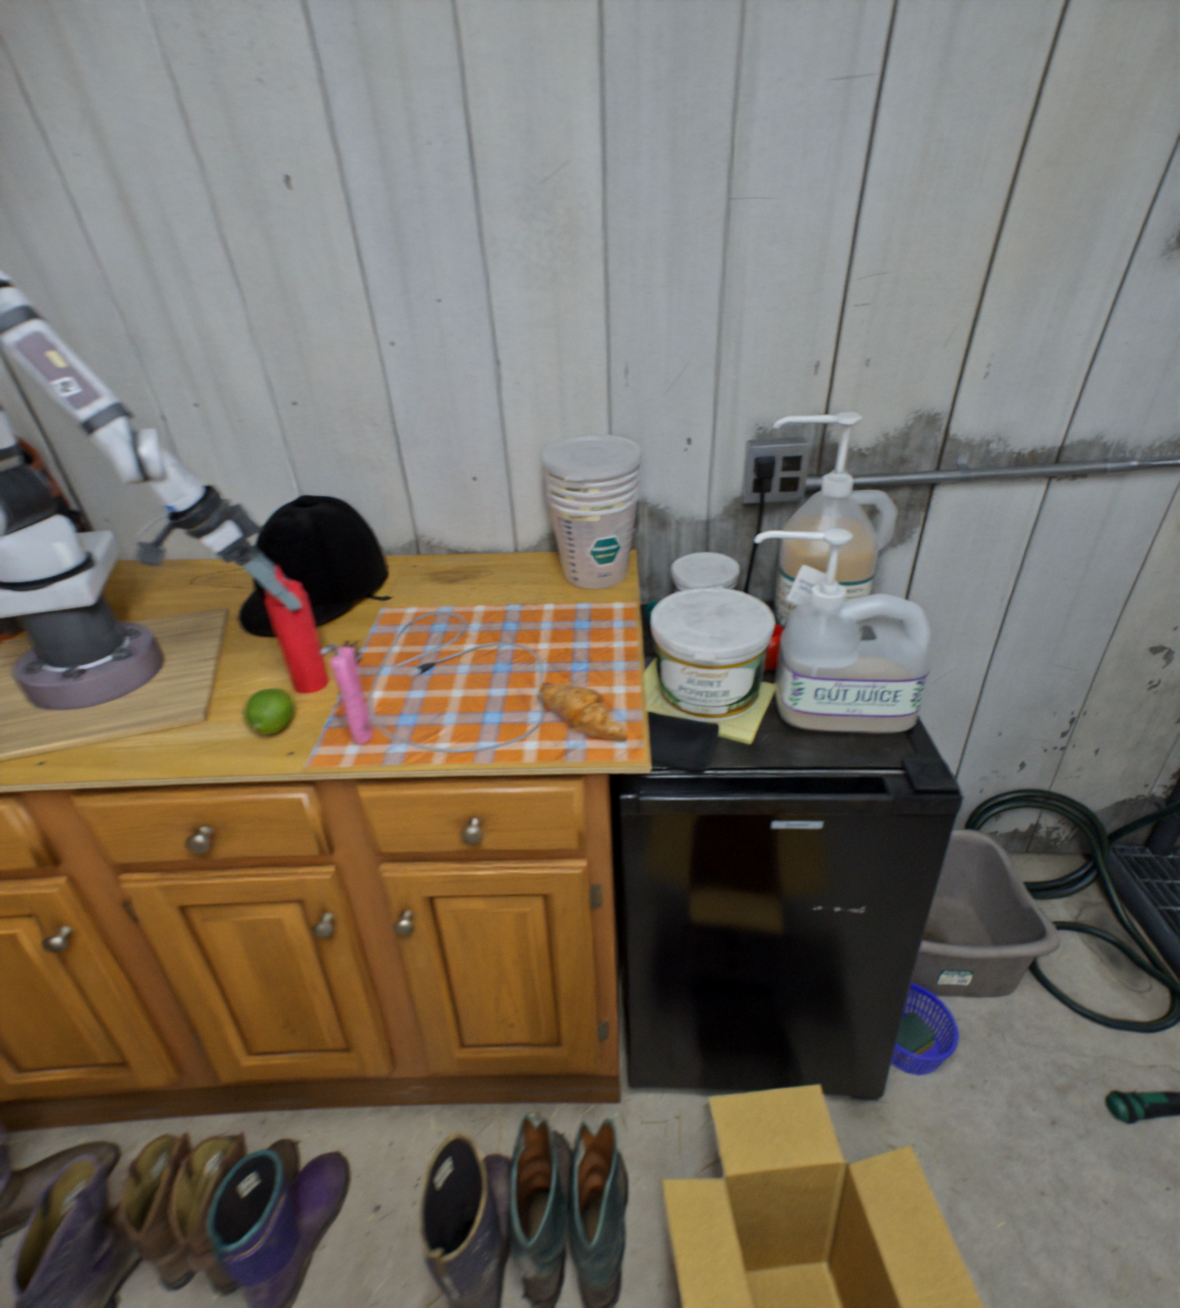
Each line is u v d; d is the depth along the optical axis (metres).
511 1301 1.332
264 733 1.099
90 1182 1.267
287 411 1.423
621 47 1.134
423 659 1.255
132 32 1.156
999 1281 1.341
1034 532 1.517
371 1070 1.456
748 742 1.182
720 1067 1.476
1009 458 1.435
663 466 1.456
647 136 1.184
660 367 1.358
